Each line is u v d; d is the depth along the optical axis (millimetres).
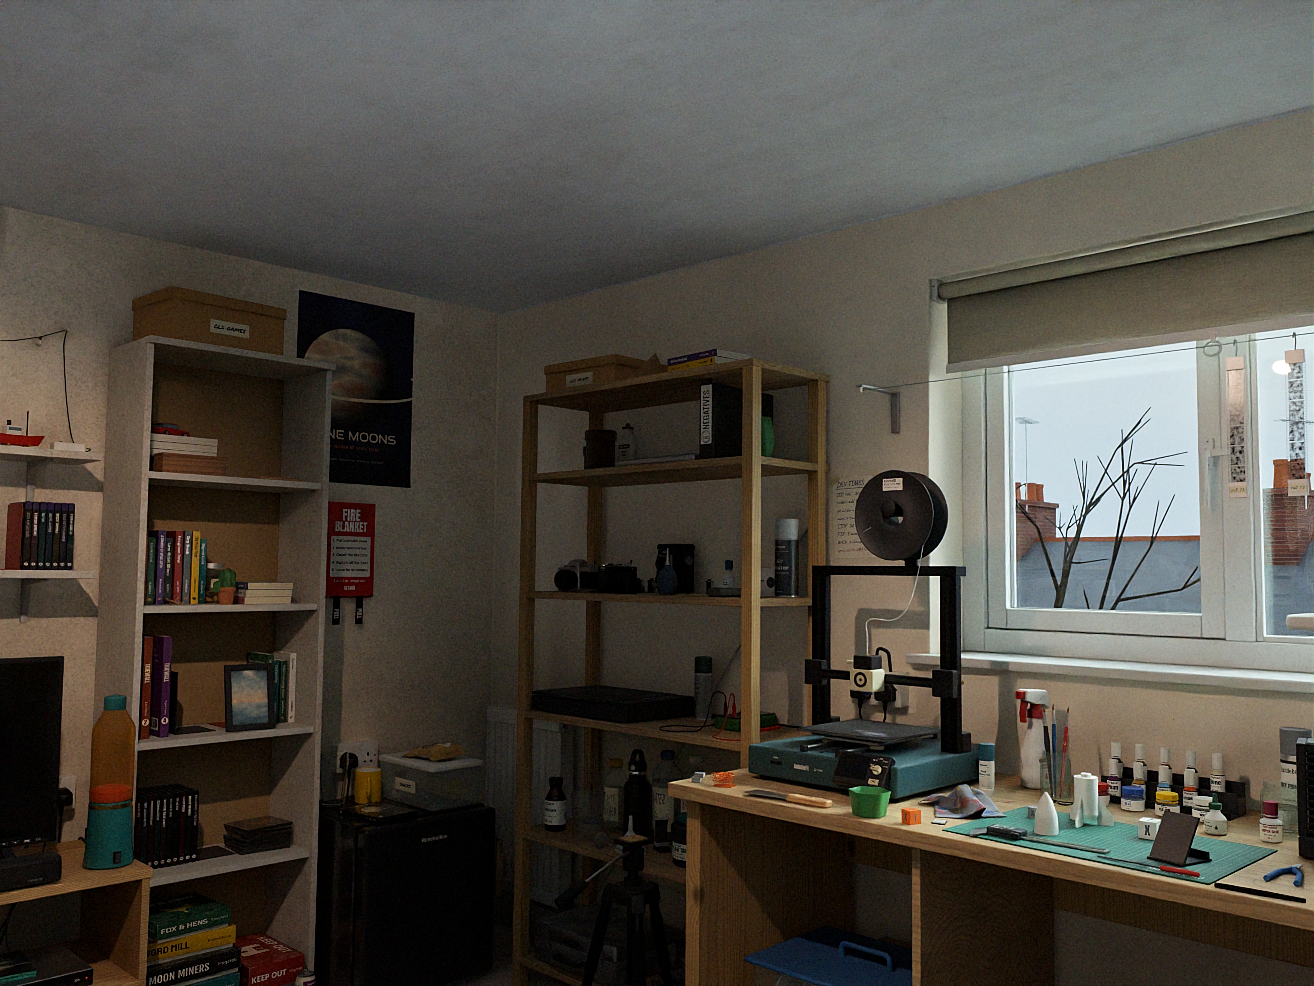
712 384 2829
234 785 3189
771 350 3082
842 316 2918
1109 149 2387
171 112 2246
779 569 2868
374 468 3588
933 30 1873
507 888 3630
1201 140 2299
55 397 2916
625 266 3346
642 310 3457
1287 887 1618
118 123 2305
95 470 2981
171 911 2895
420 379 3730
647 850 3014
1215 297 2309
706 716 3073
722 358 2902
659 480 3228
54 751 2592
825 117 2236
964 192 2666
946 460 2770
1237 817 2083
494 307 3889
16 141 2410
